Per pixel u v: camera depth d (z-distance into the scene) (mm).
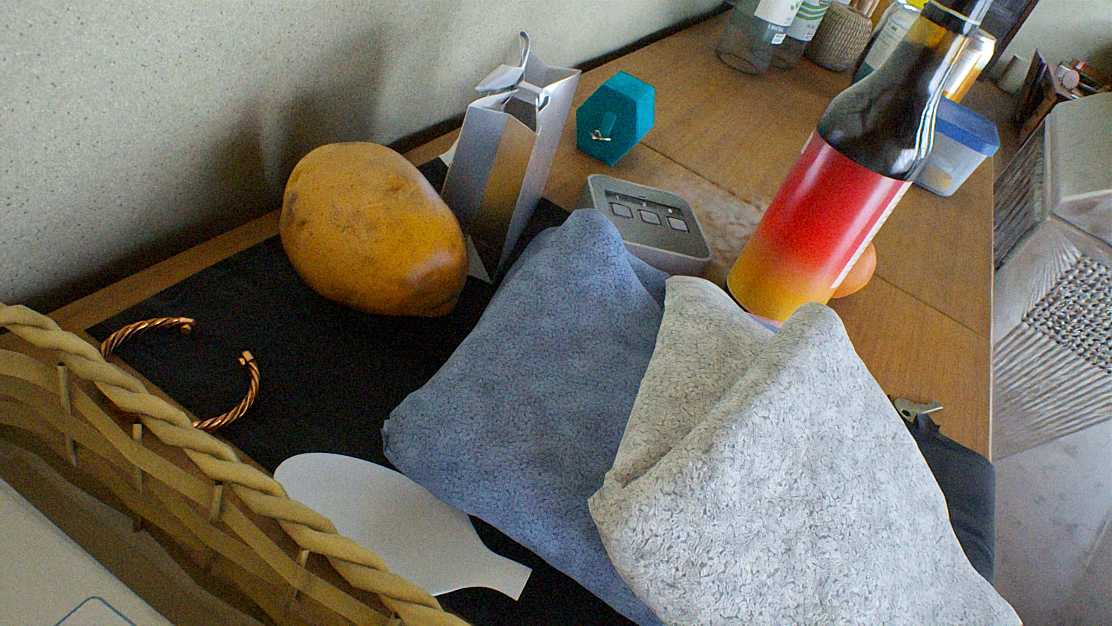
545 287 328
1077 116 1386
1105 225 991
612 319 329
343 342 367
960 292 648
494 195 411
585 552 280
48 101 292
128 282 352
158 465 238
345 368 355
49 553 230
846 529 278
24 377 249
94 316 330
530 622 289
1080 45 6019
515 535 287
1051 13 6015
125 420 297
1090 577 1186
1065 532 1178
